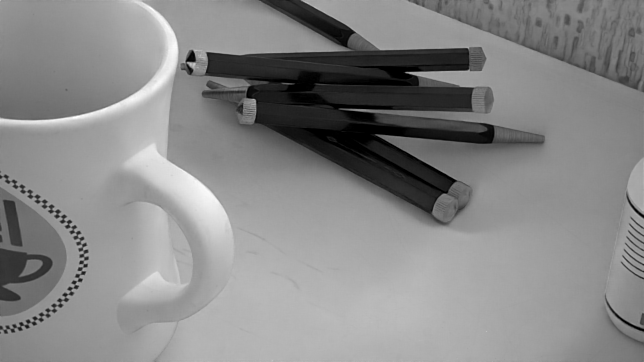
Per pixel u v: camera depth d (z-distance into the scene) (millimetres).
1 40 512
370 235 597
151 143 477
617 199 622
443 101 603
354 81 649
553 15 714
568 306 567
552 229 605
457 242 596
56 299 492
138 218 491
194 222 460
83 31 516
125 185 471
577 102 680
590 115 672
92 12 512
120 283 499
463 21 749
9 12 509
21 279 487
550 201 620
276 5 730
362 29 725
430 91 607
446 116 667
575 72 701
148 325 517
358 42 701
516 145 651
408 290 571
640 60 696
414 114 667
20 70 521
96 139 454
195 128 652
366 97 620
